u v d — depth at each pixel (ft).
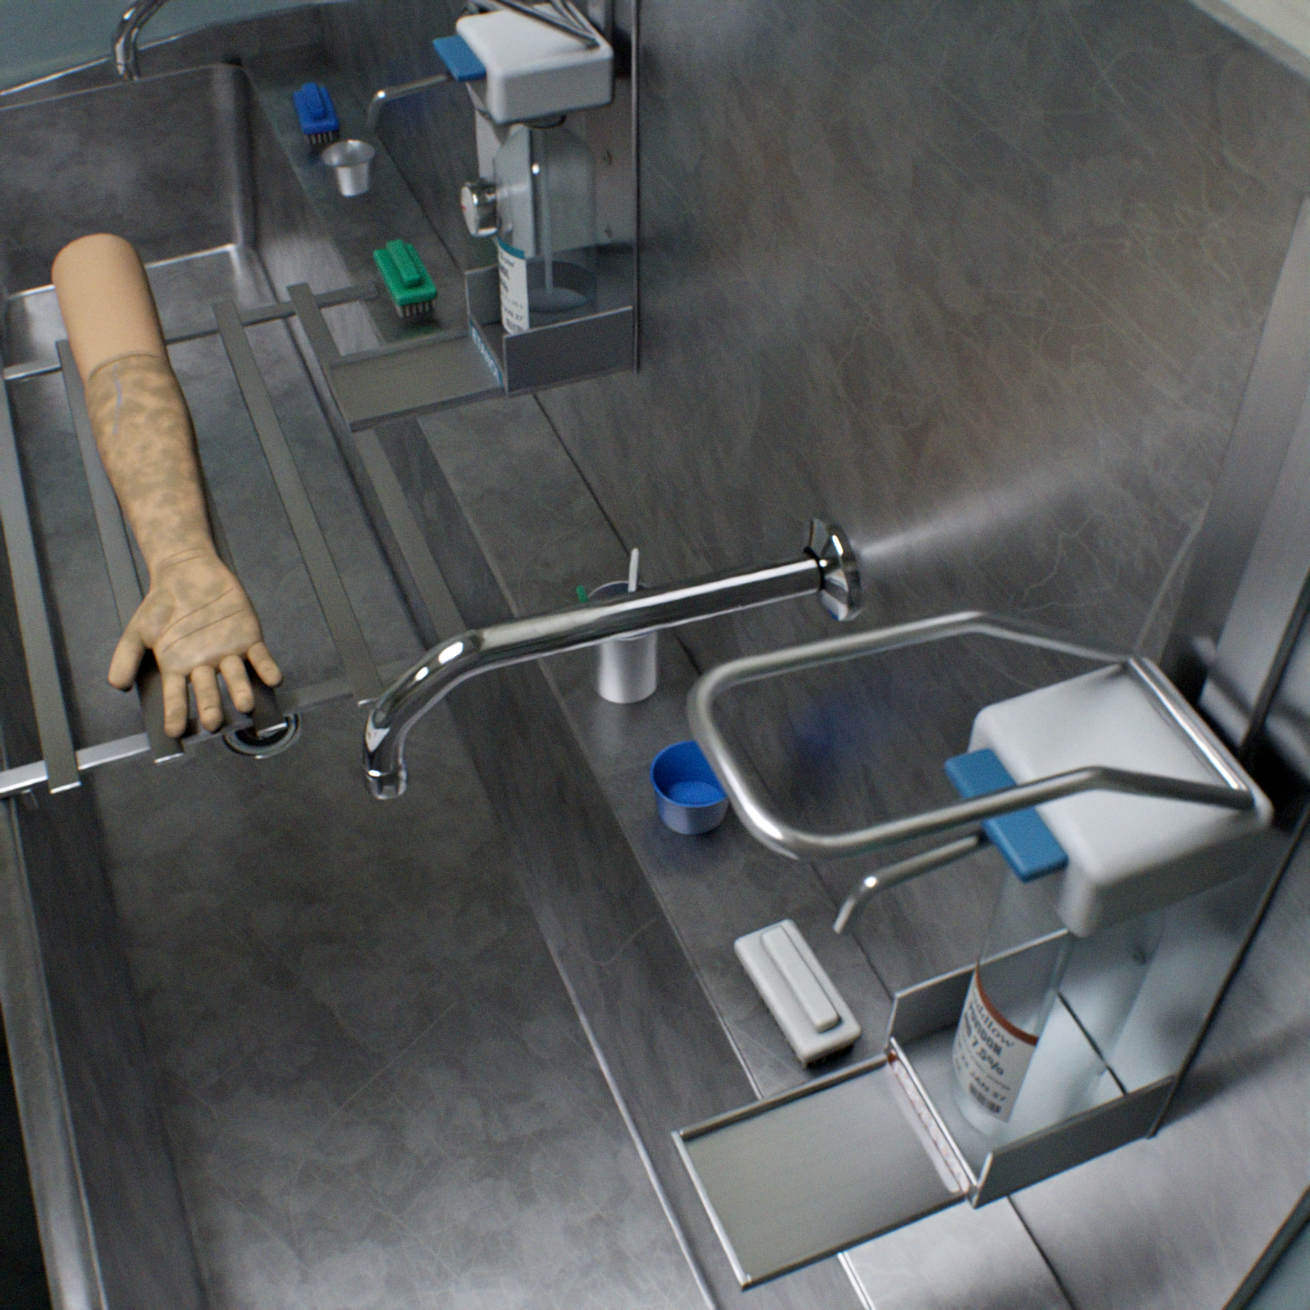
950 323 2.472
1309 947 2.020
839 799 3.490
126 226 6.997
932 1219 3.141
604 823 3.964
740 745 4.022
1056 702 2.046
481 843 4.862
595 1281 3.902
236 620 4.128
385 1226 4.002
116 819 4.923
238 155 6.964
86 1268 3.067
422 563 4.428
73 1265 3.065
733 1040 3.438
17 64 6.986
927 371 2.587
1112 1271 2.812
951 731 2.870
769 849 3.794
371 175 5.906
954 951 3.117
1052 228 2.136
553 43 3.388
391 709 2.931
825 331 2.909
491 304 4.054
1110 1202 2.751
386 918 4.670
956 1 2.192
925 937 3.238
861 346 2.788
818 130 2.706
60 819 4.382
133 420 4.517
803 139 2.770
